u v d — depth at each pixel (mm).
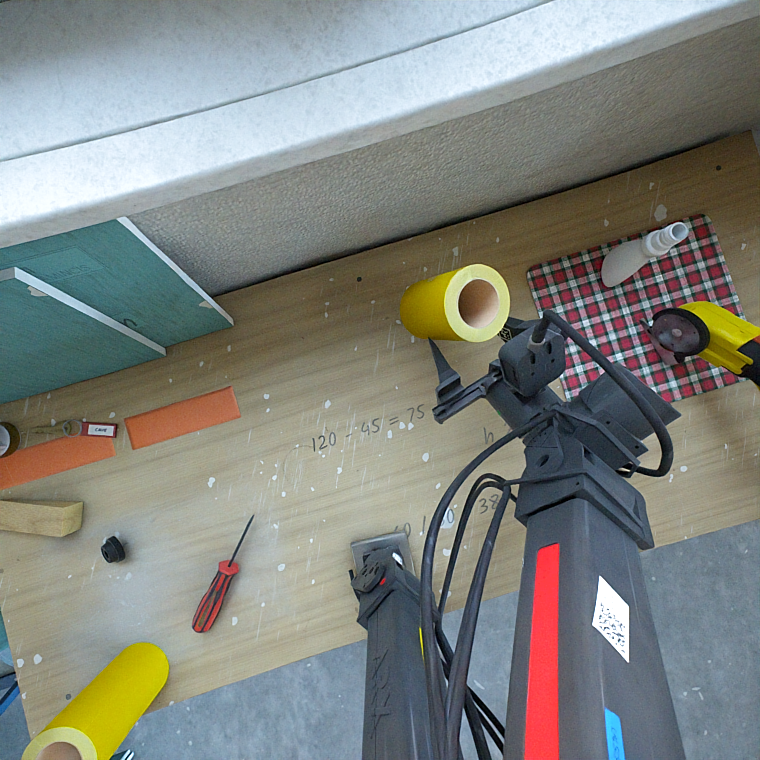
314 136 237
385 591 340
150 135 237
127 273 353
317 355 505
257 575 493
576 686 140
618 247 480
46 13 239
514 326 375
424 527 496
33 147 236
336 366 504
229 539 495
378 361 505
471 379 504
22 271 317
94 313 386
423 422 501
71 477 497
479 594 201
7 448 484
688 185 515
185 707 1260
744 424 503
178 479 498
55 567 493
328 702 1261
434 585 493
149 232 344
